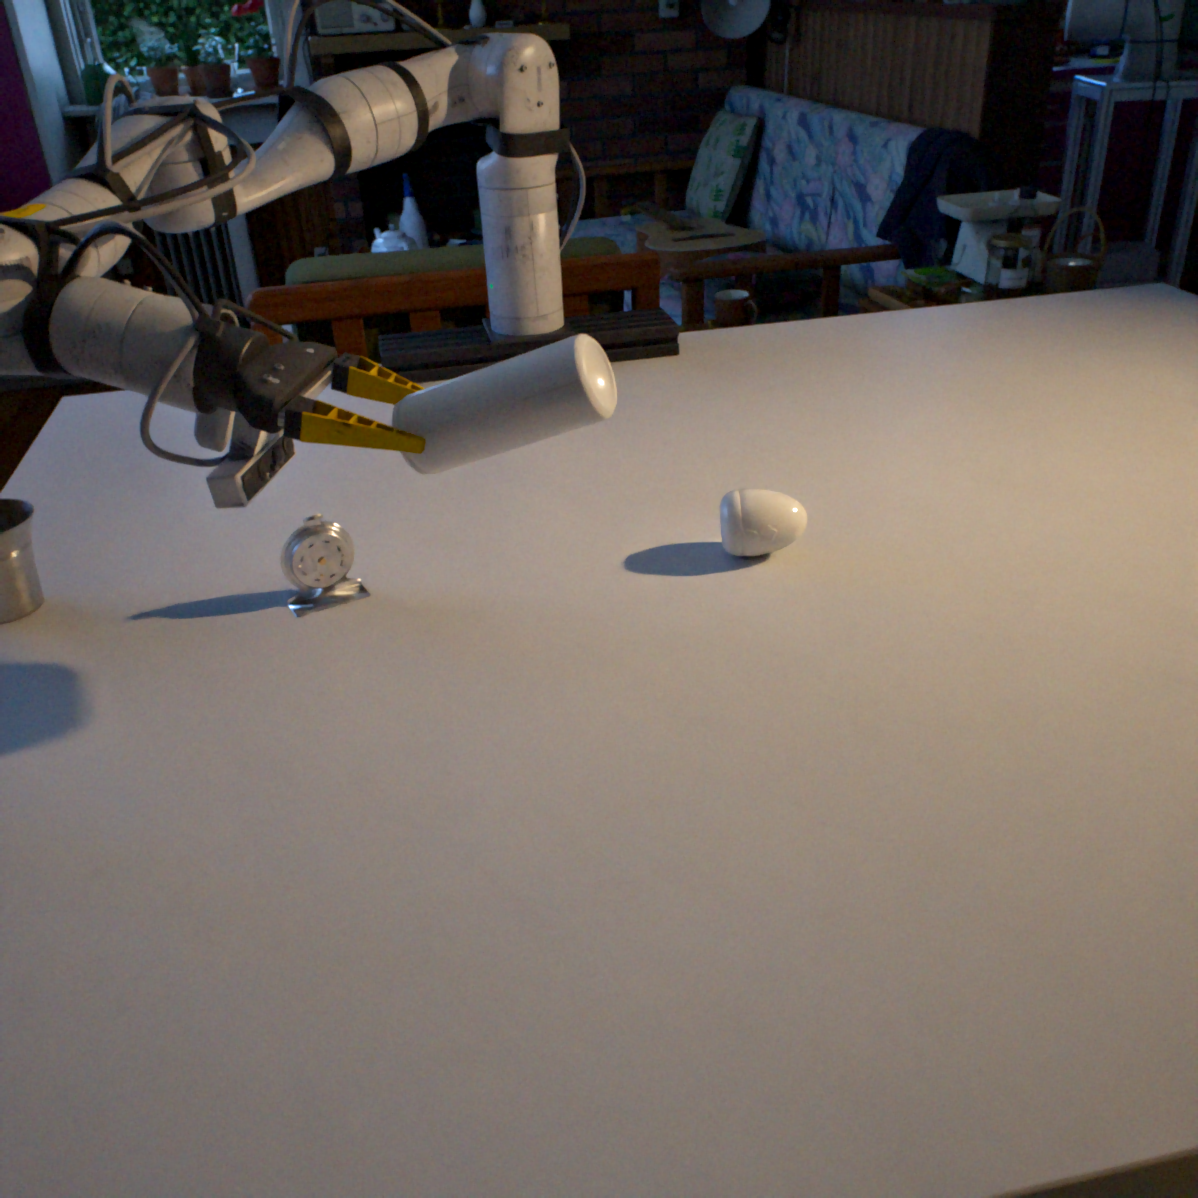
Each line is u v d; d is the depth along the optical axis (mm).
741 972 558
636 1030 530
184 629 881
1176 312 1506
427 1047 527
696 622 855
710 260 2977
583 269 1884
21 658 853
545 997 550
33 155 3659
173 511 1080
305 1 3762
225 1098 508
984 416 1204
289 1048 530
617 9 3984
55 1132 497
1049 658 791
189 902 618
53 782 717
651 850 638
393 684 799
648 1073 510
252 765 723
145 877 637
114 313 755
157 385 747
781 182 3645
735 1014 536
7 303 768
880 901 596
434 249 1891
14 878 641
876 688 768
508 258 1339
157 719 774
